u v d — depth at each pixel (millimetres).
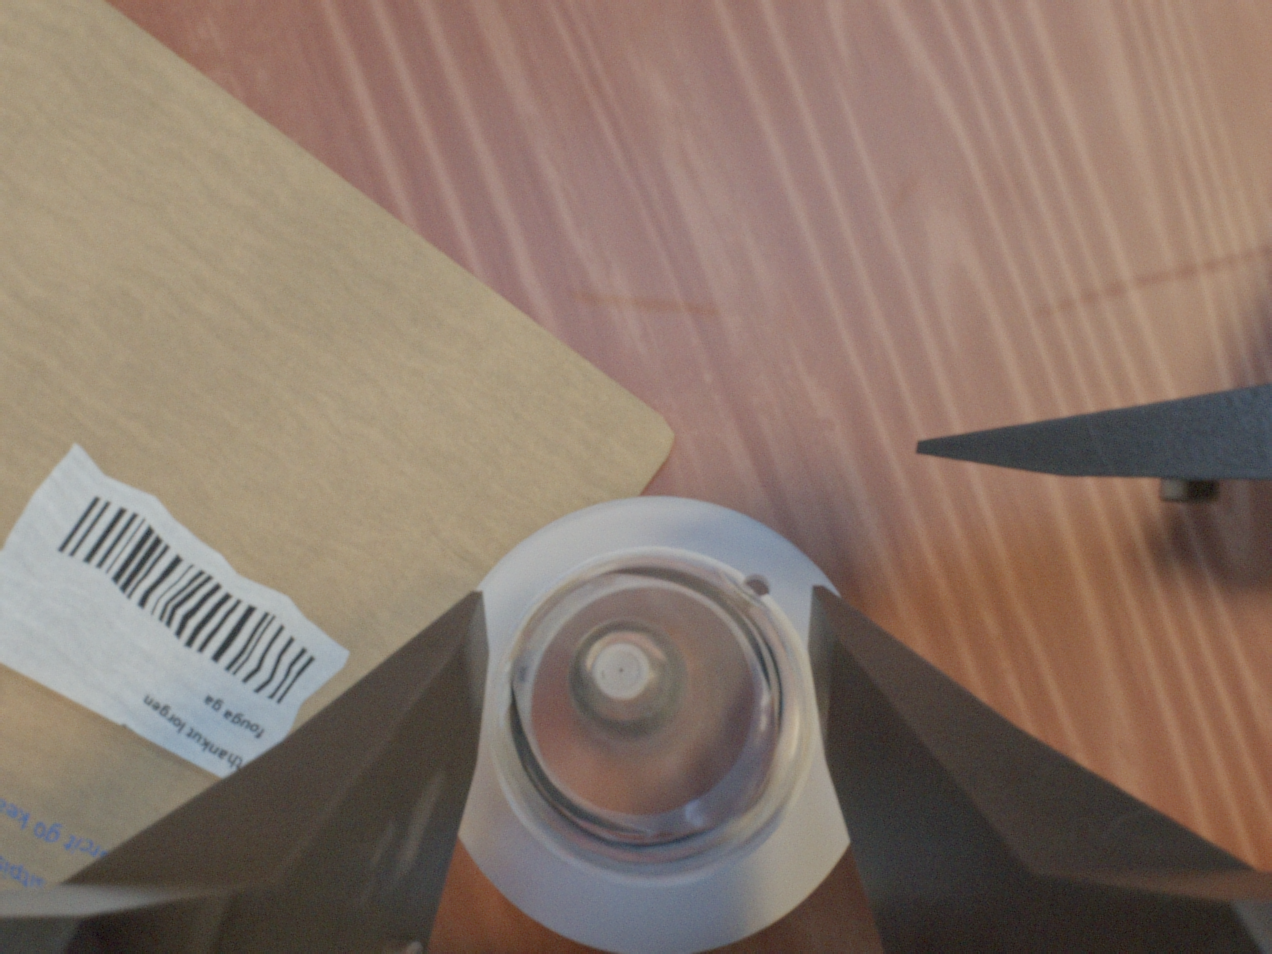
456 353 206
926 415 206
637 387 208
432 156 208
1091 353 204
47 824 210
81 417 210
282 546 209
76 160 207
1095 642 206
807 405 207
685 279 207
